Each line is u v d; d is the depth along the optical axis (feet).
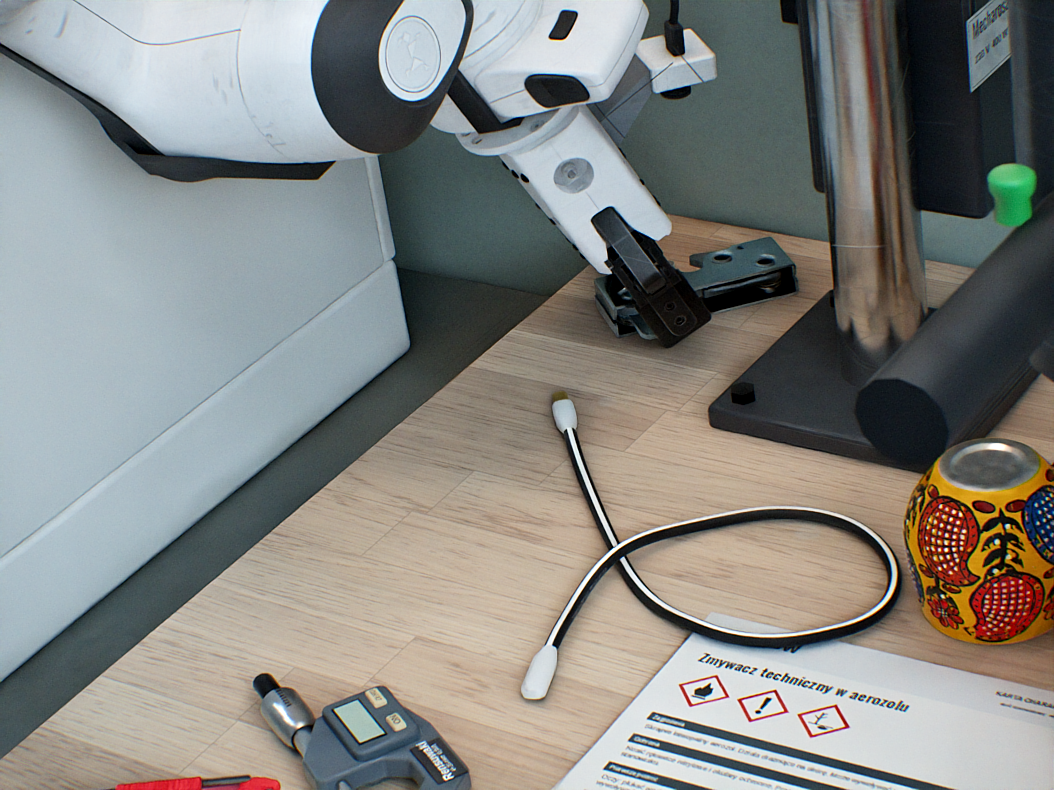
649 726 3.847
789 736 3.785
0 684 4.608
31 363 4.502
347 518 4.457
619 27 4.309
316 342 5.171
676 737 3.817
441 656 4.082
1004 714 3.764
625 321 4.879
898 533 4.214
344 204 5.156
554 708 3.933
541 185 4.483
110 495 4.746
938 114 4.329
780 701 3.858
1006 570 3.829
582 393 4.716
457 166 5.583
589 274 5.101
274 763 3.900
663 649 4.026
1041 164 2.528
